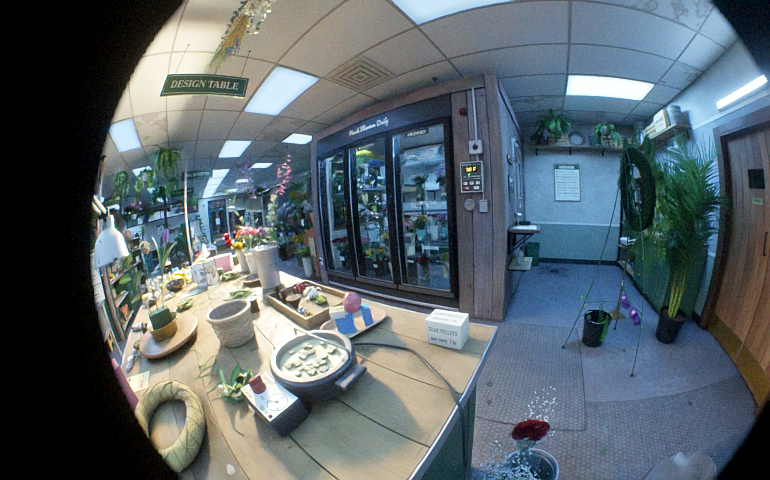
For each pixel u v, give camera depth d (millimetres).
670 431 442
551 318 2130
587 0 627
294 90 1741
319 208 3044
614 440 625
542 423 525
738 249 703
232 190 6472
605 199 3448
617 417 774
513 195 2408
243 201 7488
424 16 1066
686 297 1406
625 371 1127
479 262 2182
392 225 2486
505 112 2186
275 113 2105
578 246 3833
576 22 921
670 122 1487
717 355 674
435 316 521
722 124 619
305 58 1266
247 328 429
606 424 761
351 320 548
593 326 1492
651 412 670
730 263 822
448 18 1112
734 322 613
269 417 186
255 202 8740
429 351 485
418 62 1765
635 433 594
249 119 1955
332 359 362
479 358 451
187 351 263
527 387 1250
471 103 1896
